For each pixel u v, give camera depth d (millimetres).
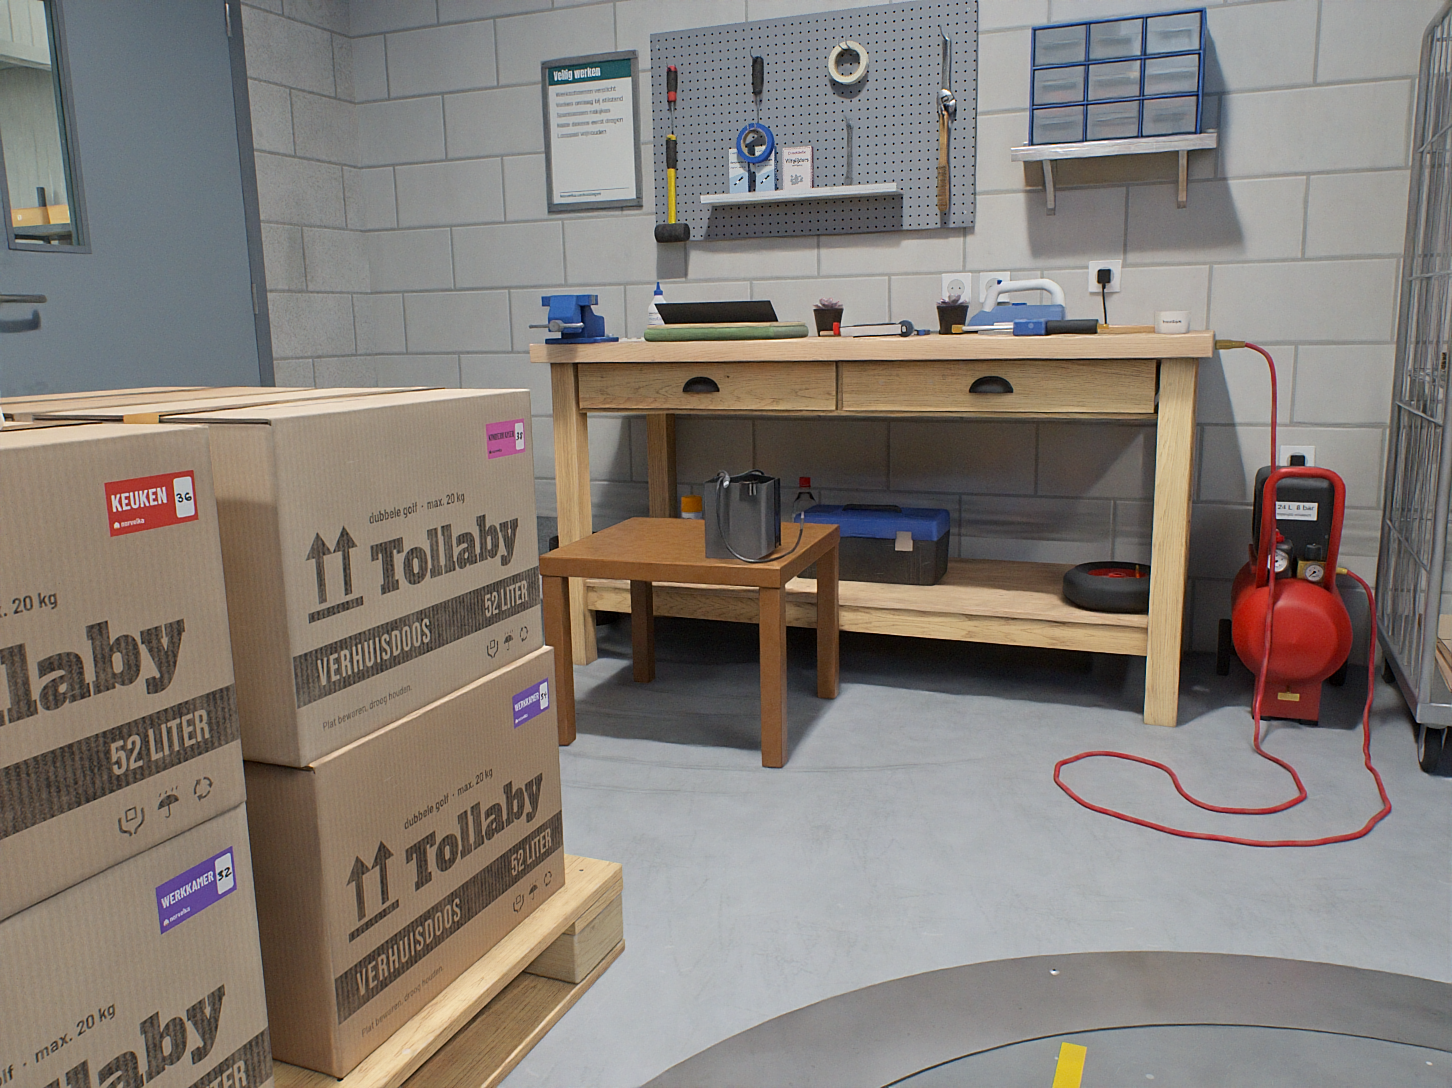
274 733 1205
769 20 3433
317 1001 1264
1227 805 2281
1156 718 2727
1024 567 3318
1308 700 2702
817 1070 1468
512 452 1532
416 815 1368
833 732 2731
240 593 1187
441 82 3915
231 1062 1127
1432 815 2216
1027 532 3437
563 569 2582
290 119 3779
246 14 3589
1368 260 2982
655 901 1948
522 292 3940
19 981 912
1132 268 3199
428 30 3899
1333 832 2153
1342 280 3012
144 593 999
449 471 1409
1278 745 2591
